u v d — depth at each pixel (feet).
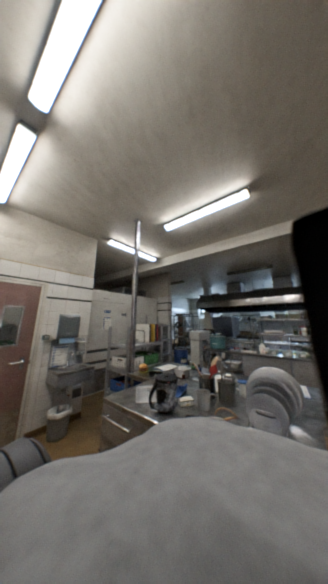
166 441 0.456
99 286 20.623
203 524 0.261
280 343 15.250
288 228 8.385
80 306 9.008
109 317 12.493
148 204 7.249
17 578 0.212
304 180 6.030
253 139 4.672
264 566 0.216
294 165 5.451
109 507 0.286
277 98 3.815
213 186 6.291
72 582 0.204
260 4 2.685
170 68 3.362
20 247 7.417
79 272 9.259
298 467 0.361
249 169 5.591
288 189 6.439
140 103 3.899
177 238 10.202
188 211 7.711
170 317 15.499
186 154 5.088
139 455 0.417
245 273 17.593
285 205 7.323
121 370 7.434
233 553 0.228
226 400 3.806
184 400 3.825
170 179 5.979
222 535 0.247
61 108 3.988
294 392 3.303
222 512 0.277
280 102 3.885
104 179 5.975
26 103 3.896
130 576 0.210
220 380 4.228
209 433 0.480
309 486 0.319
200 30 2.924
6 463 0.488
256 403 3.078
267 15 2.782
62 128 4.400
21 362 6.707
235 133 4.523
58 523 0.267
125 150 4.966
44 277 7.929
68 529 0.257
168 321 16.093
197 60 3.259
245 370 10.240
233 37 2.996
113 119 4.206
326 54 3.188
